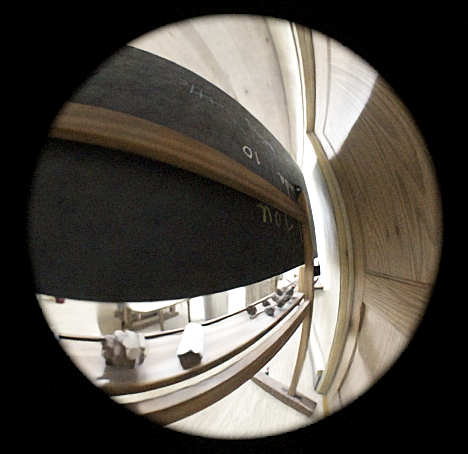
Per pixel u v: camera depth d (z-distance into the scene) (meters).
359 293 0.363
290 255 0.430
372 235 0.317
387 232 0.225
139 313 0.603
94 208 0.095
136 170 0.140
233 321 0.317
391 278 0.182
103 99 0.078
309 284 0.486
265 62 0.474
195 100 0.244
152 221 0.152
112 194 0.114
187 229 0.188
